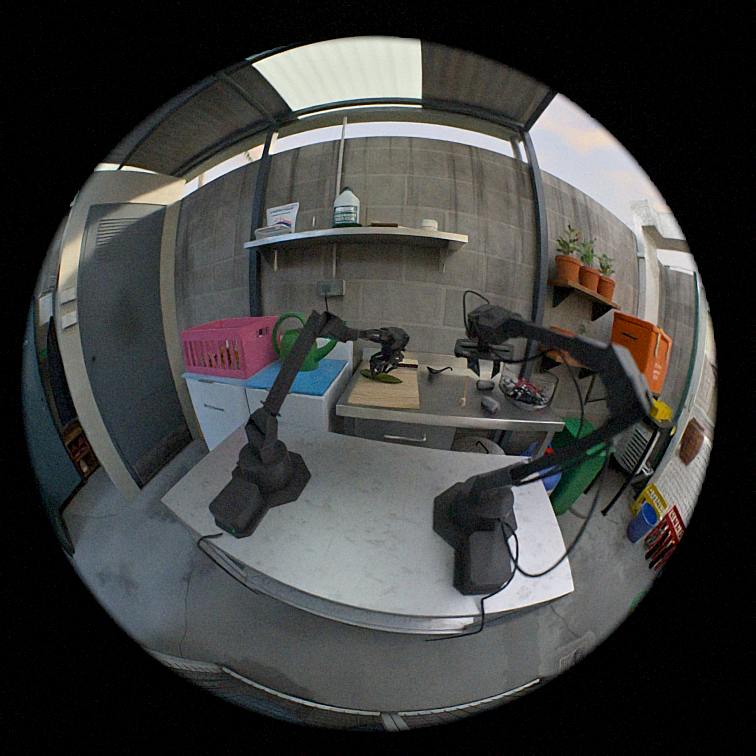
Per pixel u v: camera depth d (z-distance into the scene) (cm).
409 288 100.3
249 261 98.3
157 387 115.2
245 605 53.1
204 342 74.7
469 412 69.5
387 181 78.3
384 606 23.9
